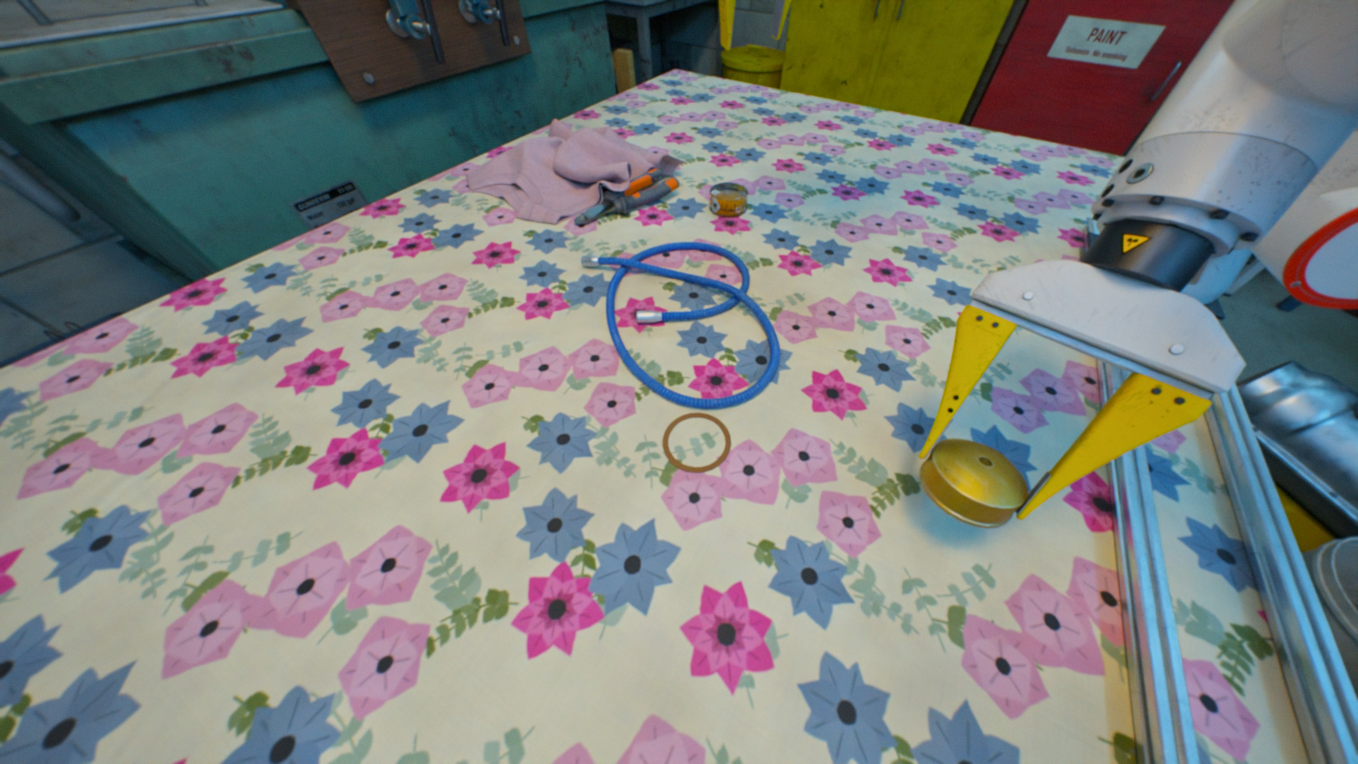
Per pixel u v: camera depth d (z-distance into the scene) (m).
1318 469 0.905
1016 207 0.709
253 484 0.352
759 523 0.343
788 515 0.348
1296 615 0.291
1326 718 0.256
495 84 0.908
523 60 0.943
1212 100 0.214
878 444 0.395
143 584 0.301
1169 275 0.231
